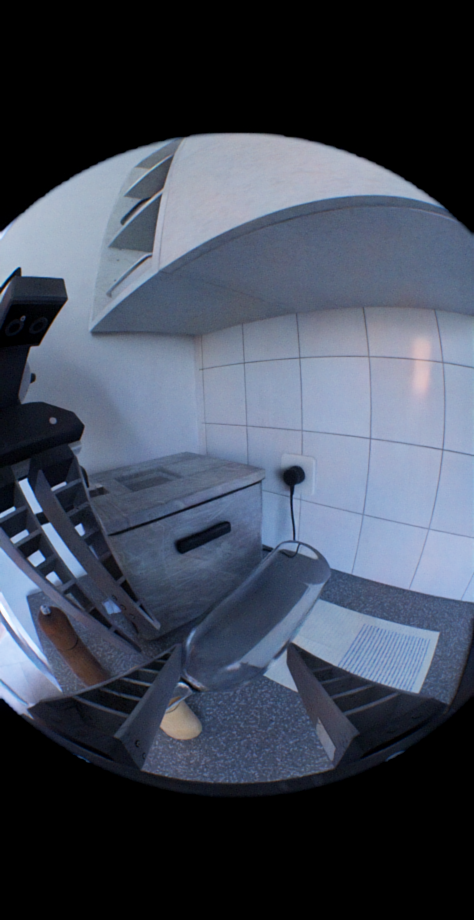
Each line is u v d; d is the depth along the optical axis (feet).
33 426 0.436
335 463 1.686
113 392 1.892
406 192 0.165
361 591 1.536
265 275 0.979
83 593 0.356
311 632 1.263
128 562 1.056
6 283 0.246
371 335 1.301
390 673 0.809
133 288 0.999
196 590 1.365
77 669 0.693
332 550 1.821
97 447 1.868
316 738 0.547
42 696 1.822
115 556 0.452
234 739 0.601
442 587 1.210
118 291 1.284
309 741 0.537
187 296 1.215
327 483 1.756
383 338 1.255
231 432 2.259
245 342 1.948
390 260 0.616
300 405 1.771
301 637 1.237
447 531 1.186
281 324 1.700
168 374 2.243
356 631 1.194
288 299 1.314
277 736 0.603
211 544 1.394
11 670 1.948
